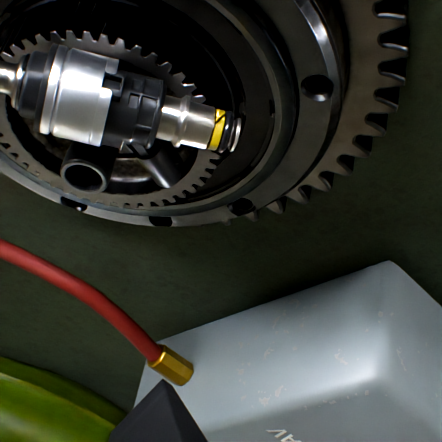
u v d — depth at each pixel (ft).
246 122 0.735
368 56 0.726
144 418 0.336
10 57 0.668
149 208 0.840
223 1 0.637
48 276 0.995
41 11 0.673
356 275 0.959
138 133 0.635
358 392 0.871
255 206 0.829
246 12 0.641
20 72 0.618
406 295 0.933
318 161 0.777
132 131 0.632
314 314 0.970
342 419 0.914
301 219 0.951
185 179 0.742
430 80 0.772
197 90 0.670
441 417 0.904
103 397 1.374
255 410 0.952
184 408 0.333
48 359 1.307
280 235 0.979
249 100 0.715
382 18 0.695
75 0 0.660
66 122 0.620
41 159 0.761
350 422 0.916
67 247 1.071
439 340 0.956
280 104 0.706
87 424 1.247
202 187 0.810
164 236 1.019
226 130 0.646
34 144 0.757
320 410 0.907
